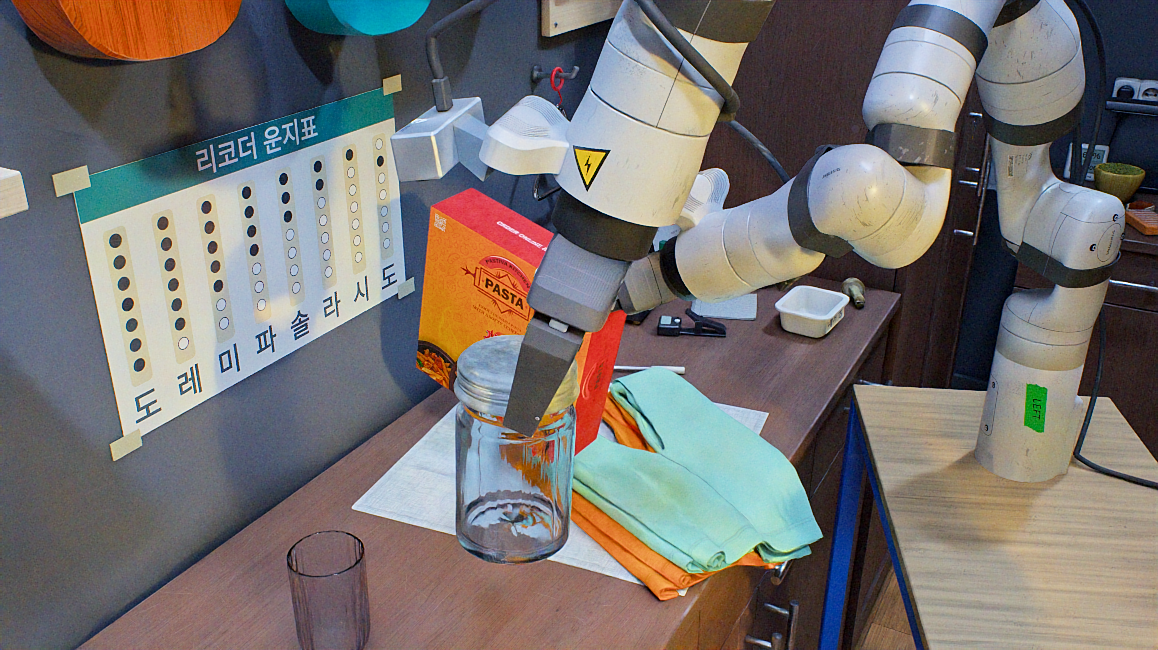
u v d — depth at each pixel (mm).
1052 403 1133
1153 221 2277
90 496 936
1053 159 2734
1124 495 1155
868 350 1531
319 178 1111
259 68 1007
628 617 980
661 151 535
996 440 1178
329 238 1146
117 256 905
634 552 1039
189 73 935
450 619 976
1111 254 1074
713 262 854
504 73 1391
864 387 1377
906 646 2179
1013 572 1032
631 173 538
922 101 758
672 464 1175
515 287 1026
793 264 816
